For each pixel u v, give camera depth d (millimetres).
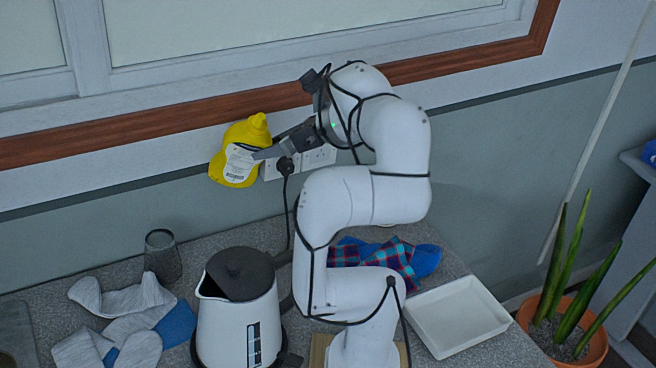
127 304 1202
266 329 1047
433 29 1375
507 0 1436
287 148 1100
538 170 1926
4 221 1128
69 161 1118
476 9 1410
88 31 1010
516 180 1899
